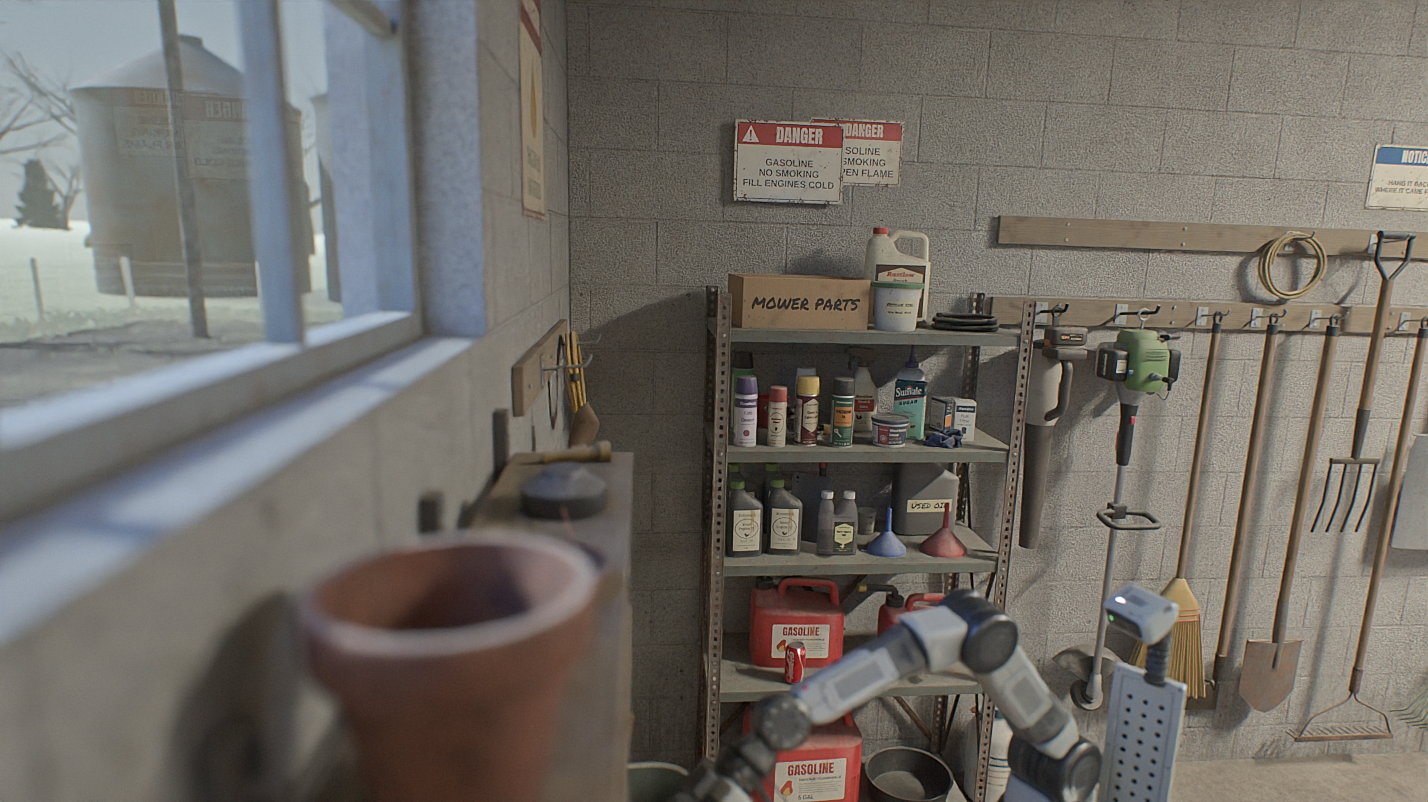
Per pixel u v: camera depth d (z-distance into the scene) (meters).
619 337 2.617
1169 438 2.901
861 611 2.911
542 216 1.852
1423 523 2.963
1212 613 3.071
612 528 0.998
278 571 0.516
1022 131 2.620
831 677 1.138
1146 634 1.280
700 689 2.876
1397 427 2.992
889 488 2.825
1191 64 2.633
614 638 0.724
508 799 0.470
